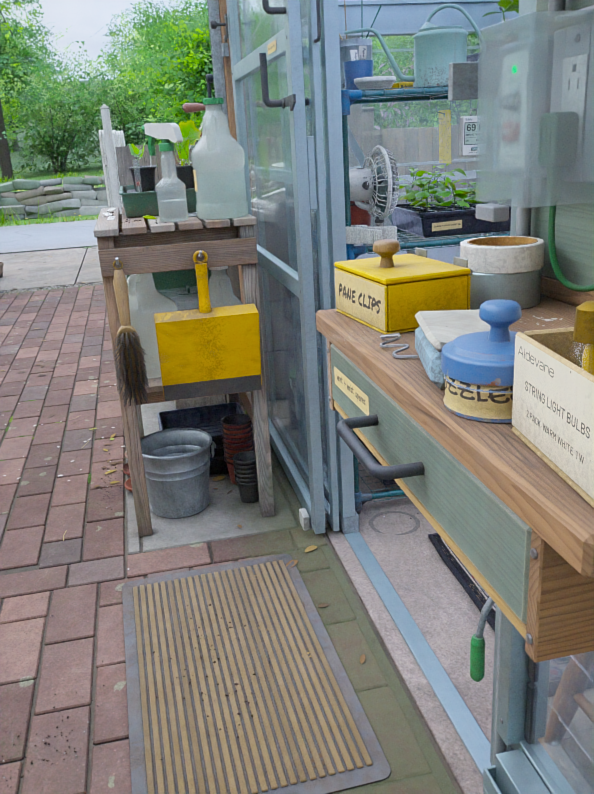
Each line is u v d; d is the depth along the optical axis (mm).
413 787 1142
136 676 1413
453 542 486
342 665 1410
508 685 971
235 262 1744
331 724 1265
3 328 4343
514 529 393
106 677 1420
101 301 4948
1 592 1720
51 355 3703
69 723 1312
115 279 1653
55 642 1537
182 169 1981
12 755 1251
